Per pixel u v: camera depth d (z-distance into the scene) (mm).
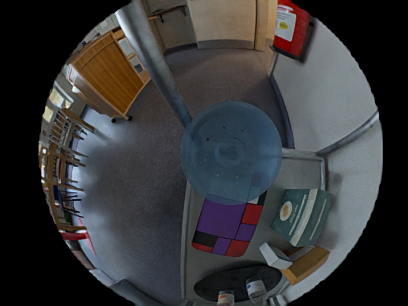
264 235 217
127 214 546
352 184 96
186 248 224
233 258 203
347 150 139
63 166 341
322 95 234
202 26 708
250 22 551
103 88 397
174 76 912
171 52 1246
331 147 189
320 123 286
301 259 97
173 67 994
